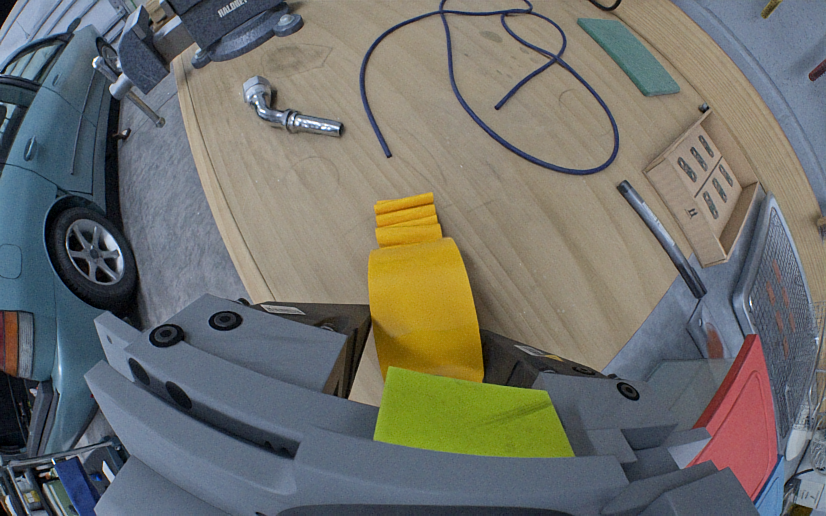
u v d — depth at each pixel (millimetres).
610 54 259
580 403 59
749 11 103
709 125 233
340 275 200
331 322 85
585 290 202
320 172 216
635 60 255
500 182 218
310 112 228
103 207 934
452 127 227
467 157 221
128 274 972
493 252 206
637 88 253
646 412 57
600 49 265
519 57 250
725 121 251
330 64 242
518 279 203
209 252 1105
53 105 451
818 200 146
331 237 205
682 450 57
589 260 207
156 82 197
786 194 199
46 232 562
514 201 215
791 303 185
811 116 104
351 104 230
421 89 235
